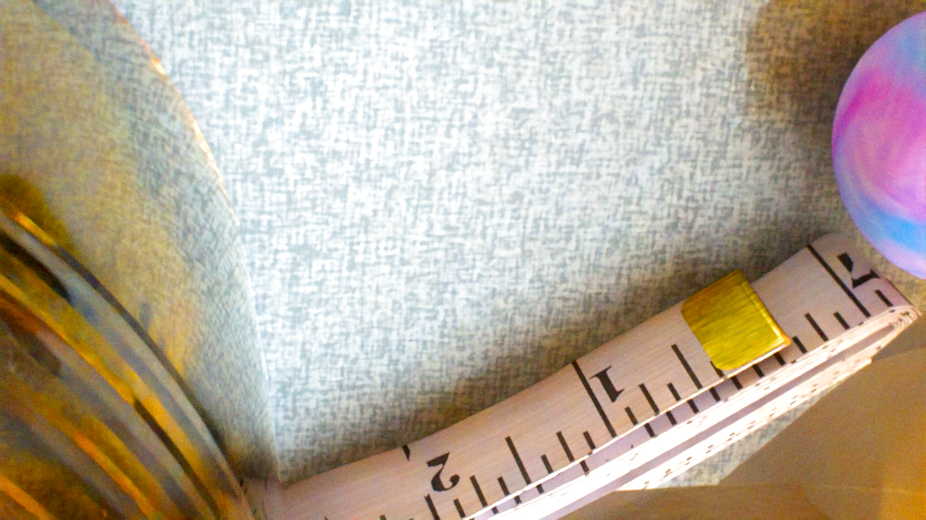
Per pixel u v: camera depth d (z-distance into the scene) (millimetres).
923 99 189
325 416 221
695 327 219
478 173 210
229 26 194
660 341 220
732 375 212
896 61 194
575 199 215
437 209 211
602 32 205
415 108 204
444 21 200
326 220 208
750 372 211
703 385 209
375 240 211
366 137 205
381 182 208
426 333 219
